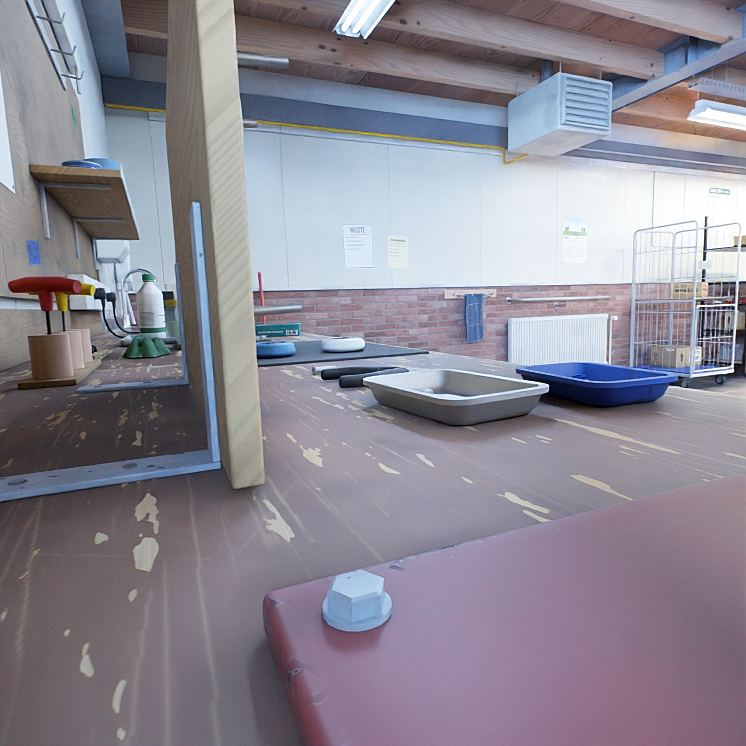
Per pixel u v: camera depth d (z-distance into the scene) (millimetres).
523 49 3531
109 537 194
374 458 282
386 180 4661
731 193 6553
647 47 3964
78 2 2645
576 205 5569
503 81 4176
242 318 221
